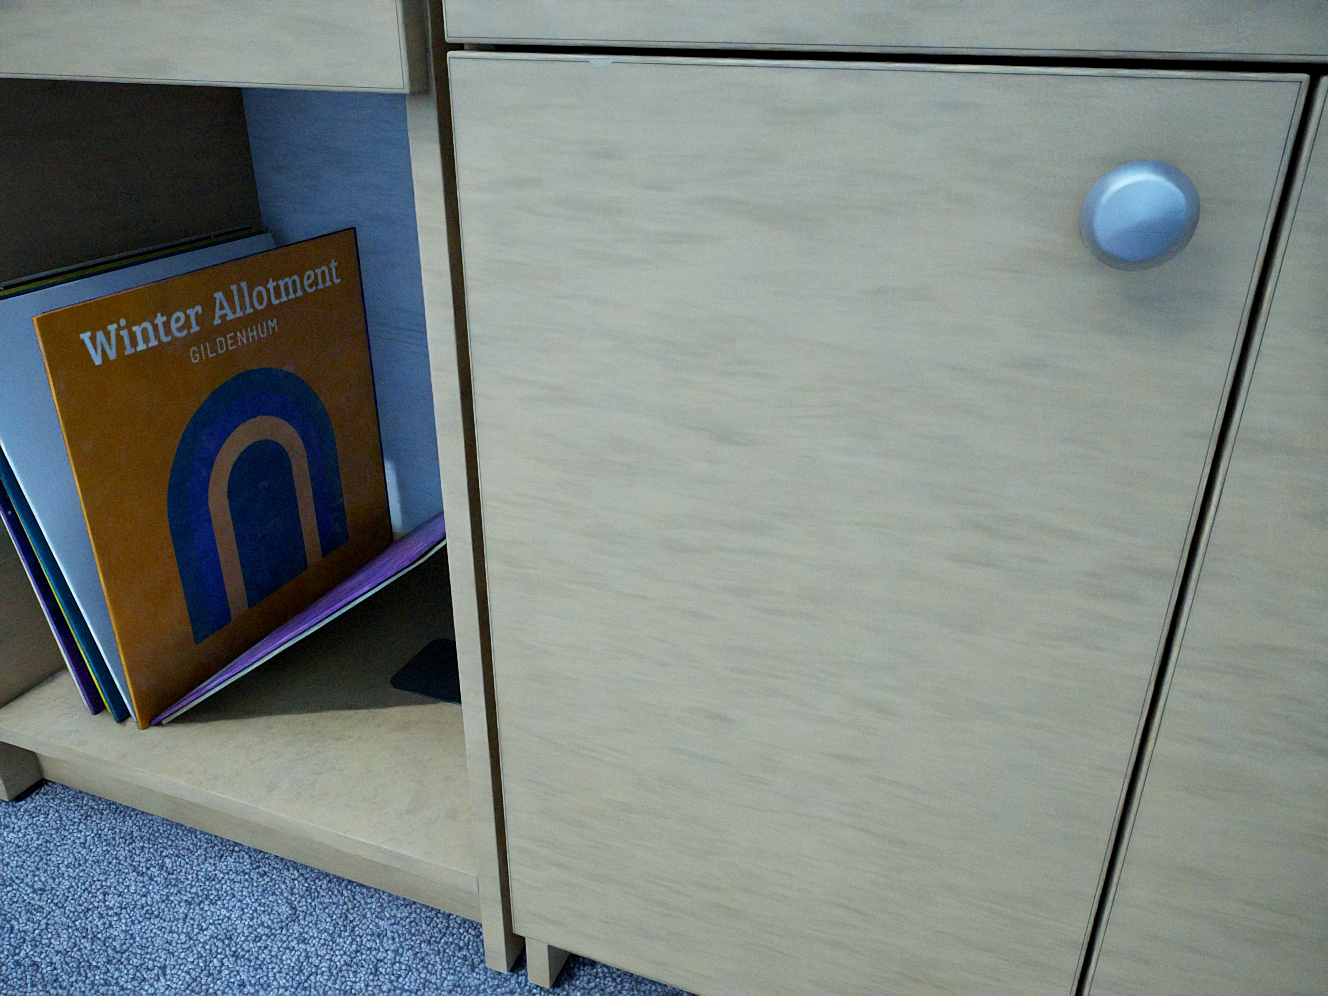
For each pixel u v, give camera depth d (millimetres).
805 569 444
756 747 493
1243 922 436
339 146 894
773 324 405
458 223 468
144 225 833
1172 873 439
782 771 493
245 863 754
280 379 834
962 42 342
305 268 840
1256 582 378
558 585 496
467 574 537
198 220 885
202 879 739
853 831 492
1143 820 434
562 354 444
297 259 830
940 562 420
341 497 933
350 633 878
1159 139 333
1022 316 370
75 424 662
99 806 806
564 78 395
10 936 692
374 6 411
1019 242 361
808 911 523
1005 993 498
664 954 575
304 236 945
